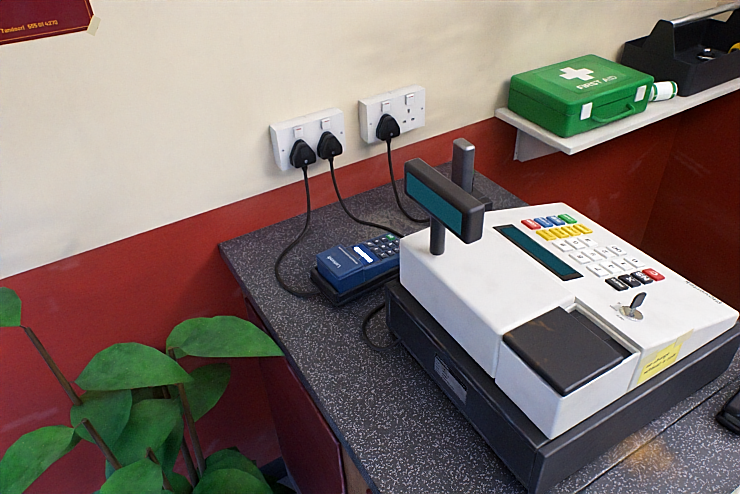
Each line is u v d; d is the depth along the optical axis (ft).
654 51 4.678
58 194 3.130
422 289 2.727
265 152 3.680
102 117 3.045
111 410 2.932
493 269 2.555
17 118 2.836
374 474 2.458
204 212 3.670
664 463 2.448
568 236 2.912
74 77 2.876
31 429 3.827
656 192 6.750
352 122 3.919
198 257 3.823
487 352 2.382
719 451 2.482
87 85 2.926
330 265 3.271
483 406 2.437
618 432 2.425
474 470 2.455
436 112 4.277
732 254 6.204
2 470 2.314
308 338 3.108
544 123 4.242
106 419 2.901
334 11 3.431
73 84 2.890
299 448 4.186
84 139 3.054
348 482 3.260
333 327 3.167
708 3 5.369
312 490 4.349
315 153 3.746
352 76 3.730
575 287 2.485
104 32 2.843
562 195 5.737
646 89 4.295
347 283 3.263
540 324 2.267
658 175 6.564
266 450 5.324
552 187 5.573
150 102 3.136
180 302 3.936
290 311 3.282
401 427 2.639
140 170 3.304
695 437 2.541
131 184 3.319
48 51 2.759
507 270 2.546
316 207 4.138
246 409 4.876
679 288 2.655
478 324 2.368
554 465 2.227
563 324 2.262
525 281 2.483
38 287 3.343
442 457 2.510
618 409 2.291
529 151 4.869
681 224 6.624
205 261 3.870
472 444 2.555
